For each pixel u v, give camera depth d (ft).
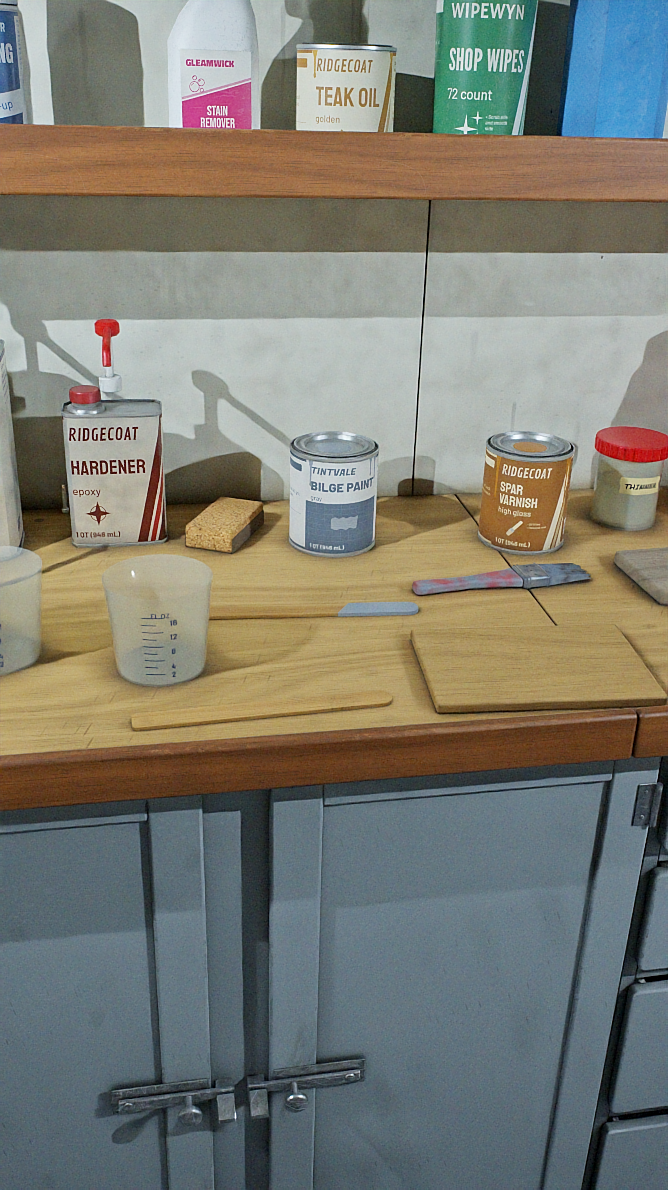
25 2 3.897
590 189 3.842
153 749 2.982
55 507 4.718
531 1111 4.152
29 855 3.240
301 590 4.038
